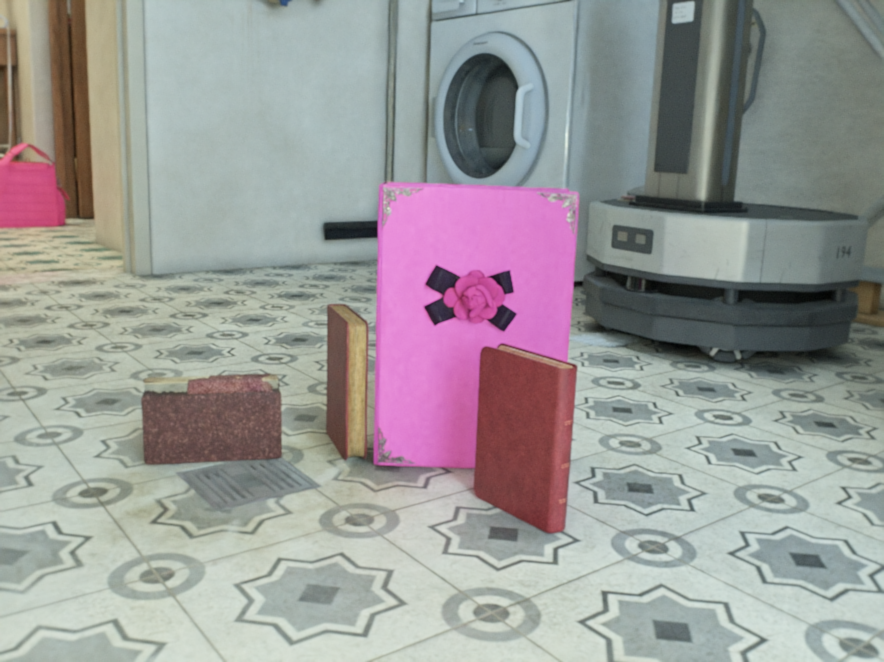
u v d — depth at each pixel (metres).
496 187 0.949
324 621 0.636
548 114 2.153
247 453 0.947
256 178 2.317
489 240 0.893
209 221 2.259
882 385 1.362
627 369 1.408
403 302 0.909
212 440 0.933
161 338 1.505
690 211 1.465
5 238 2.828
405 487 0.893
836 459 1.017
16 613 0.626
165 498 0.842
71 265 2.295
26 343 1.433
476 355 0.921
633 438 1.070
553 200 0.882
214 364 1.346
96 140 2.665
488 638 0.622
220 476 0.911
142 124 2.101
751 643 0.624
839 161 2.143
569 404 0.770
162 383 0.911
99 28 2.525
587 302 1.687
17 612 0.628
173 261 2.220
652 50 2.230
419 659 0.593
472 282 0.892
